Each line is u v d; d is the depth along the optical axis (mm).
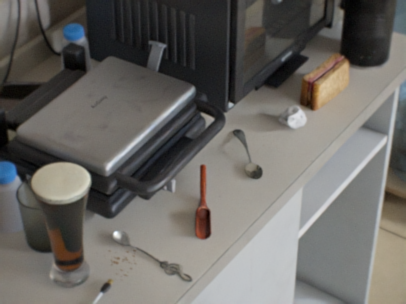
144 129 1669
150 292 1541
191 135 1785
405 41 2095
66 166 1471
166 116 1710
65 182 1443
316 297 2611
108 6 1897
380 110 2215
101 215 1644
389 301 2763
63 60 1866
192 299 1568
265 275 1860
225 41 1773
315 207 2051
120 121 1683
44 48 2017
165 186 1683
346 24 1981
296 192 1770
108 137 1649
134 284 1554
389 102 2190
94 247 1617
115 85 1765
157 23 1846
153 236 1638
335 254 2530
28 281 1559
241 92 1848
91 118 1690
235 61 1790
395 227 2993
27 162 1694
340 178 2122
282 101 1929
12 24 1955
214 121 1726
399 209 3055
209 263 1590
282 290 1964
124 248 1616
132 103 1723
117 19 1902
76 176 1453
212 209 1689
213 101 1867
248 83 1862
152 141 1680
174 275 1570
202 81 1857
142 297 1533
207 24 1777
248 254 1757
